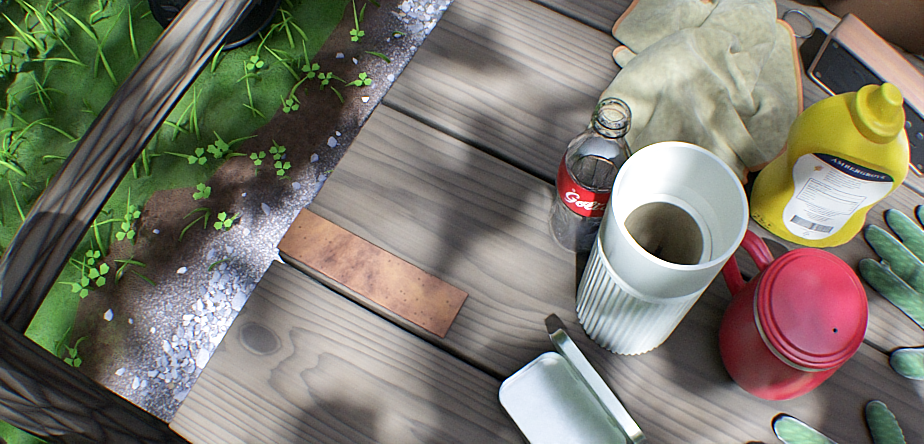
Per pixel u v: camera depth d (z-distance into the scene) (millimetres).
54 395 467
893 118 472
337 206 646
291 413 581
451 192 650
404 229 638
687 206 505
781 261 514
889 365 588
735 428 573
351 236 632
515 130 672
